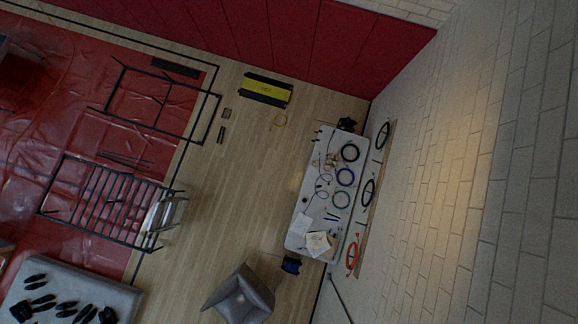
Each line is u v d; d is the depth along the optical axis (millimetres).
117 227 3835
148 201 3909
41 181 3945
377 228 2283
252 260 3772
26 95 4195
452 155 1513
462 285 1135
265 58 3838
